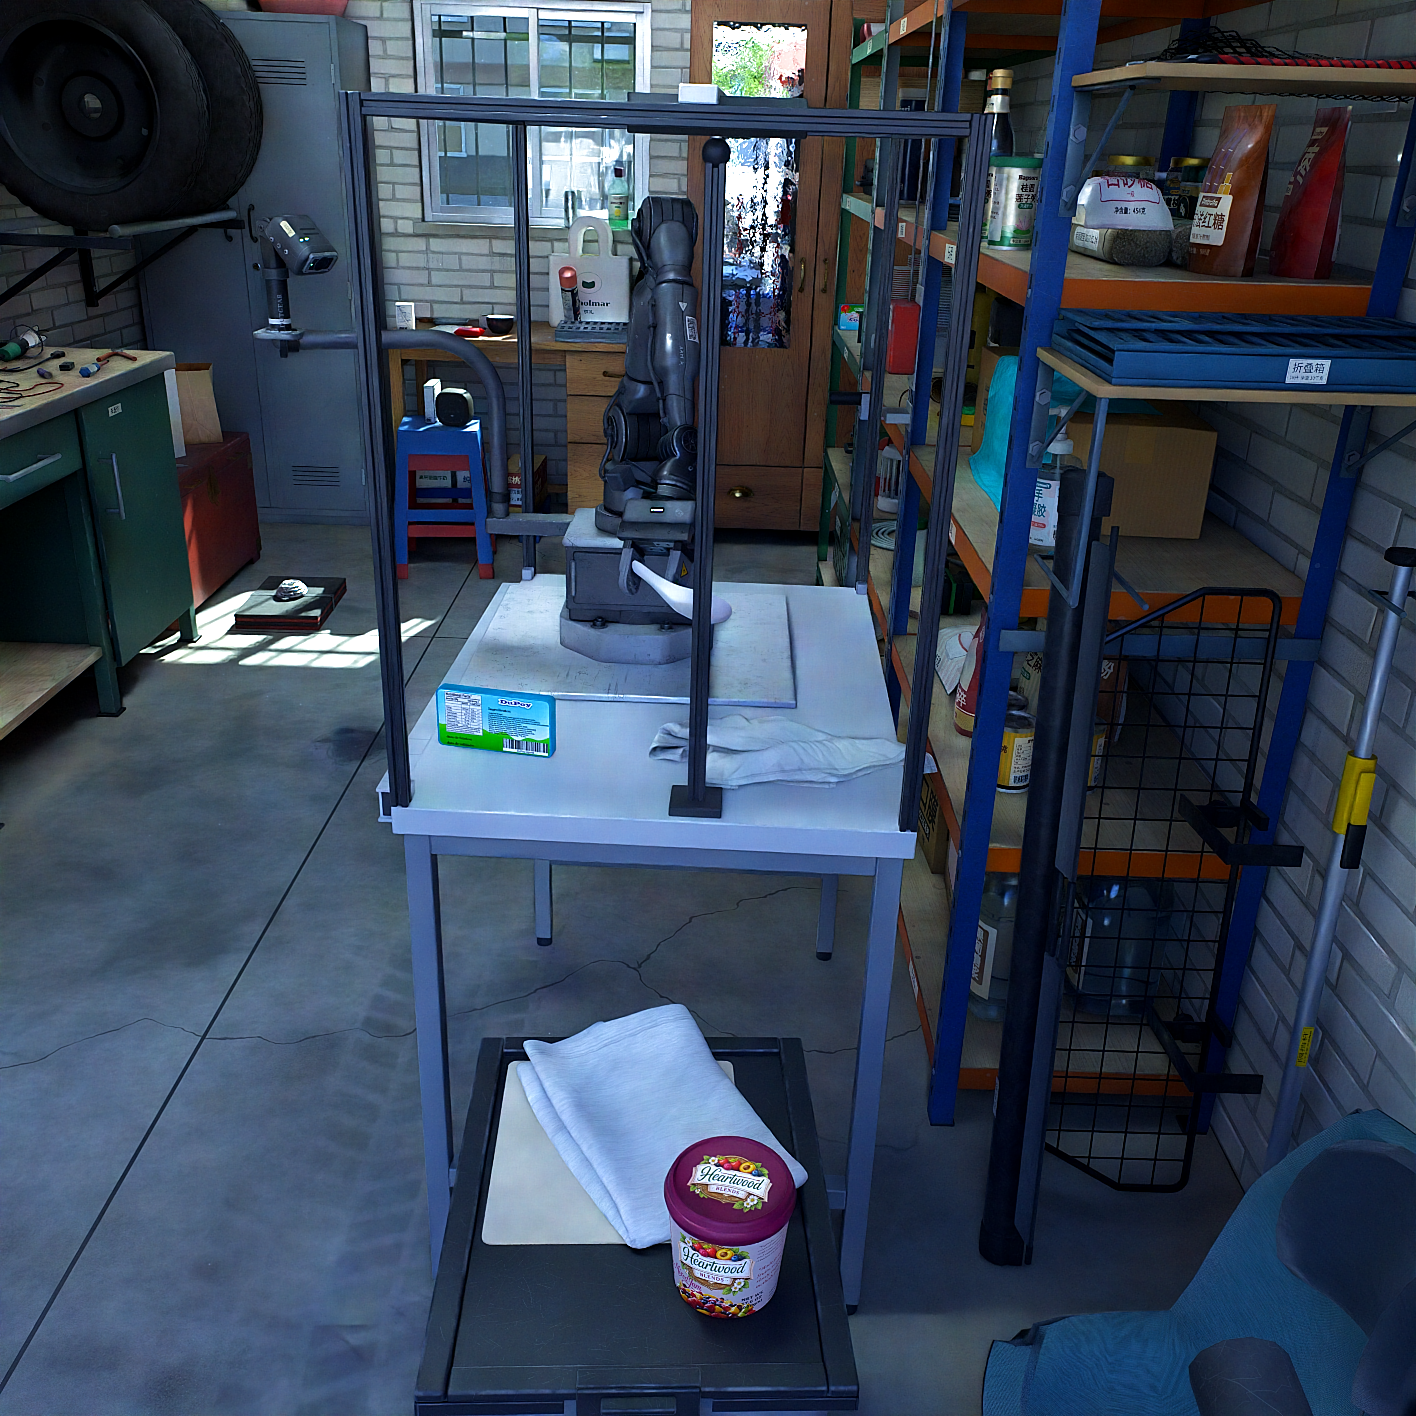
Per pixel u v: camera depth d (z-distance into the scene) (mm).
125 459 3508
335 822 3039
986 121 1210
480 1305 1156
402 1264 1865
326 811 3086
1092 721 1592
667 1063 1431
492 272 5360
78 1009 2374
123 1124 2107
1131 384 1386
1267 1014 1984
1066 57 1542
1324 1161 1308
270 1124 2116
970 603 2914
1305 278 1708
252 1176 2011
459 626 4268
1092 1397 1500
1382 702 1581
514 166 2061
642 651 1916
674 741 1684
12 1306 1782
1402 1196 1269
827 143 4633
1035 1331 1534
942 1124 2159
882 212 3166
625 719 1767
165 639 4075
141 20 3620
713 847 1519
